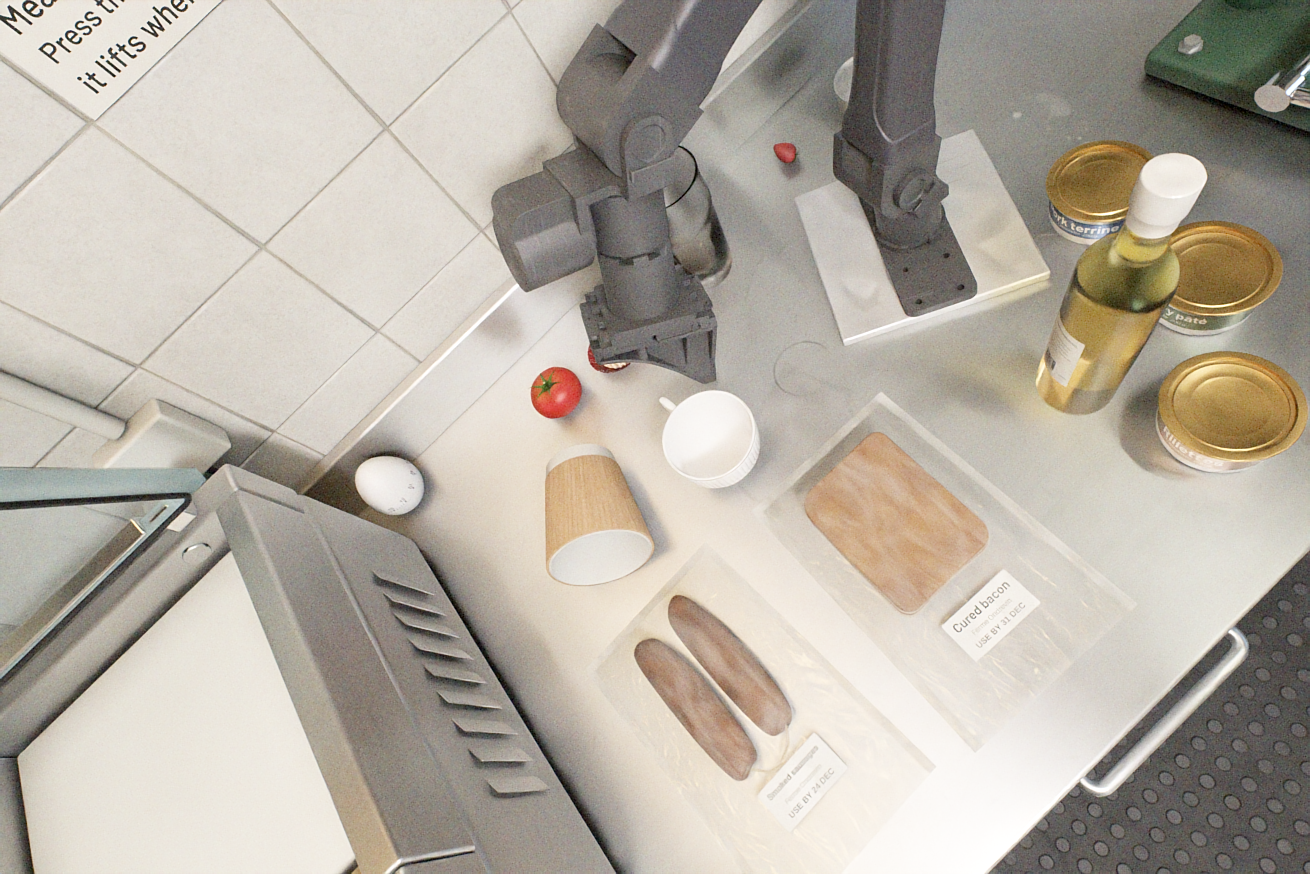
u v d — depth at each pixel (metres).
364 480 0.805
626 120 0.445
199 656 0.591
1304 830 1.086
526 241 0.486
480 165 0.733
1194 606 0.549
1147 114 0.724
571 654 0.721
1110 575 0.578
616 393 0.827
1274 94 0.620
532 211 0.474
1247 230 0.601
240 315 0.677
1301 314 0.601
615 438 0.803
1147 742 0.609
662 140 0.462
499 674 0.741
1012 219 0.719
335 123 0.625
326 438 0.824
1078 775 0.535
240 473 0.621
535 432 0.847
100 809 0.566
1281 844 1.090
